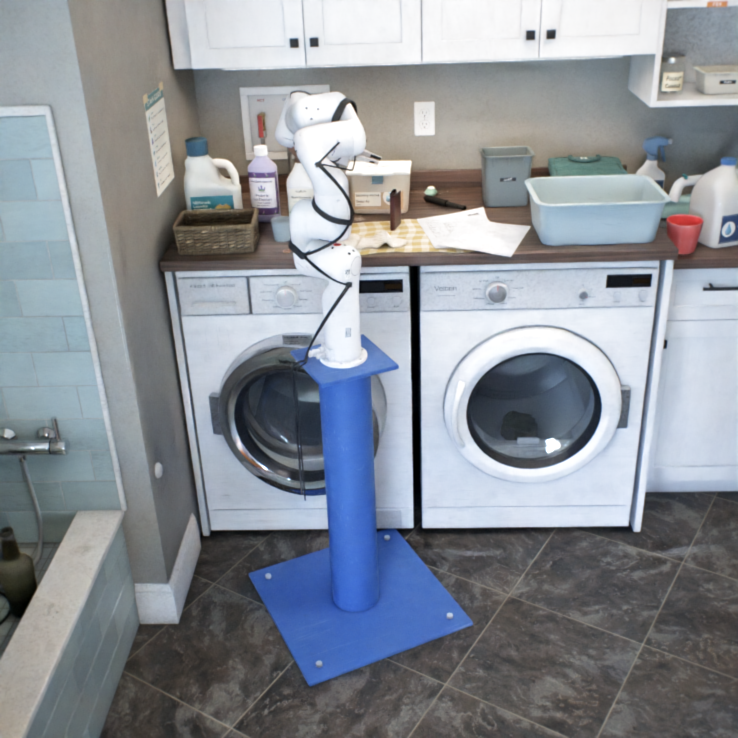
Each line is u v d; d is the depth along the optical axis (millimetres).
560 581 2835
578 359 2700
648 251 2566
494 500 3000
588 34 2730
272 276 2662
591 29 2723
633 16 2703
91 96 2094
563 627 2657
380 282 2652
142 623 2733
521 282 2641
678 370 2932
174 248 2723
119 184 2290
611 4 2690
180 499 2847
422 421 2871
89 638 2303
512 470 2888
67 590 2261
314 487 2842
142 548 2624
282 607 2758
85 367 2348
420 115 3164
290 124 2300
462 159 3237
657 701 2404
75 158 2109
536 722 2357
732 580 2811
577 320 2697
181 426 2876
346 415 2415
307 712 2413
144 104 2523
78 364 2344
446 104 3151
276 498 3023
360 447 2473
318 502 3025
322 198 2169
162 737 2357
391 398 2836
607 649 2574
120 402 2404
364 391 2409
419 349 2964
